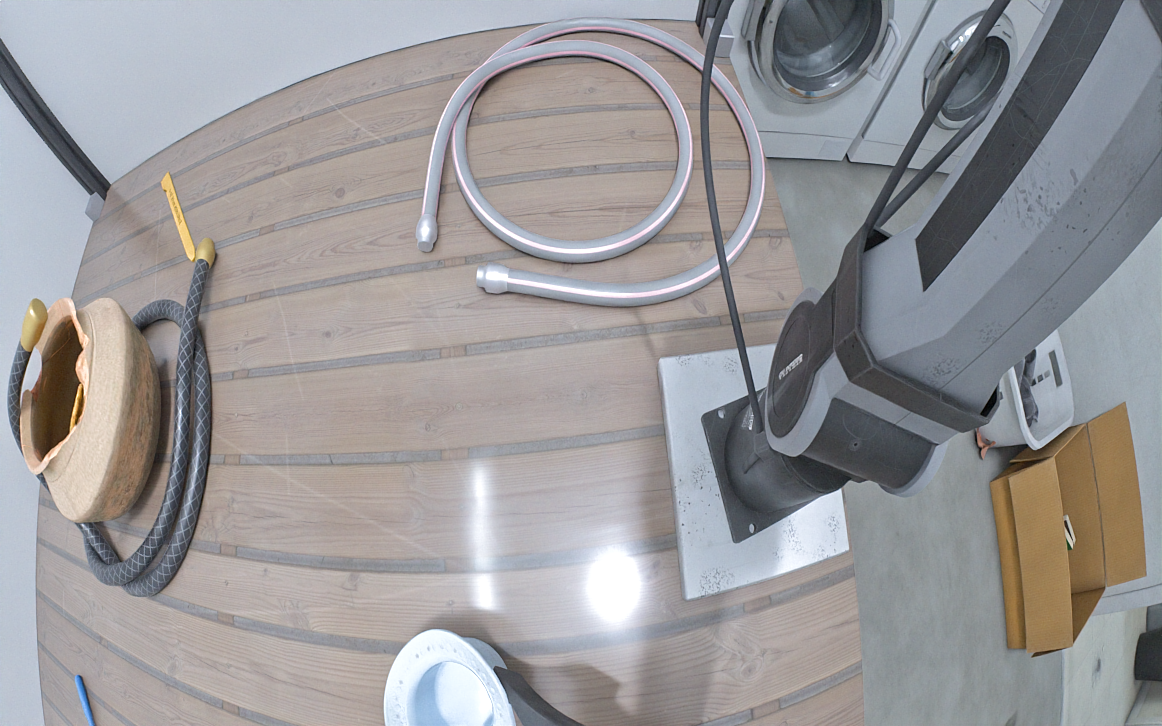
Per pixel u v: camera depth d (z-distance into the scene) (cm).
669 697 25.2
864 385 13.2
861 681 24.5
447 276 34.8
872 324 12.3
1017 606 75.9
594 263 35.1
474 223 36.3
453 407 31.4
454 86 41.9
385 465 30.0
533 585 27.7
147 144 40.7
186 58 34.2
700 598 27.3
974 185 8.3
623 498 29.5
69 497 17.7
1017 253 6.8
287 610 26.2
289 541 27.9
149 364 27.8
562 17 44.8
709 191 18.1
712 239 35.9
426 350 32.8
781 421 17.5
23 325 14.1
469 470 30.0
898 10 78.4
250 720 22.9
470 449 30.5
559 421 31.2
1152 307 41.0
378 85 42.6
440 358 32.6
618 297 32.7
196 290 31.7
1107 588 52.4
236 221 37.4
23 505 21.9
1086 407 72.2
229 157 40.7
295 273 35.1
